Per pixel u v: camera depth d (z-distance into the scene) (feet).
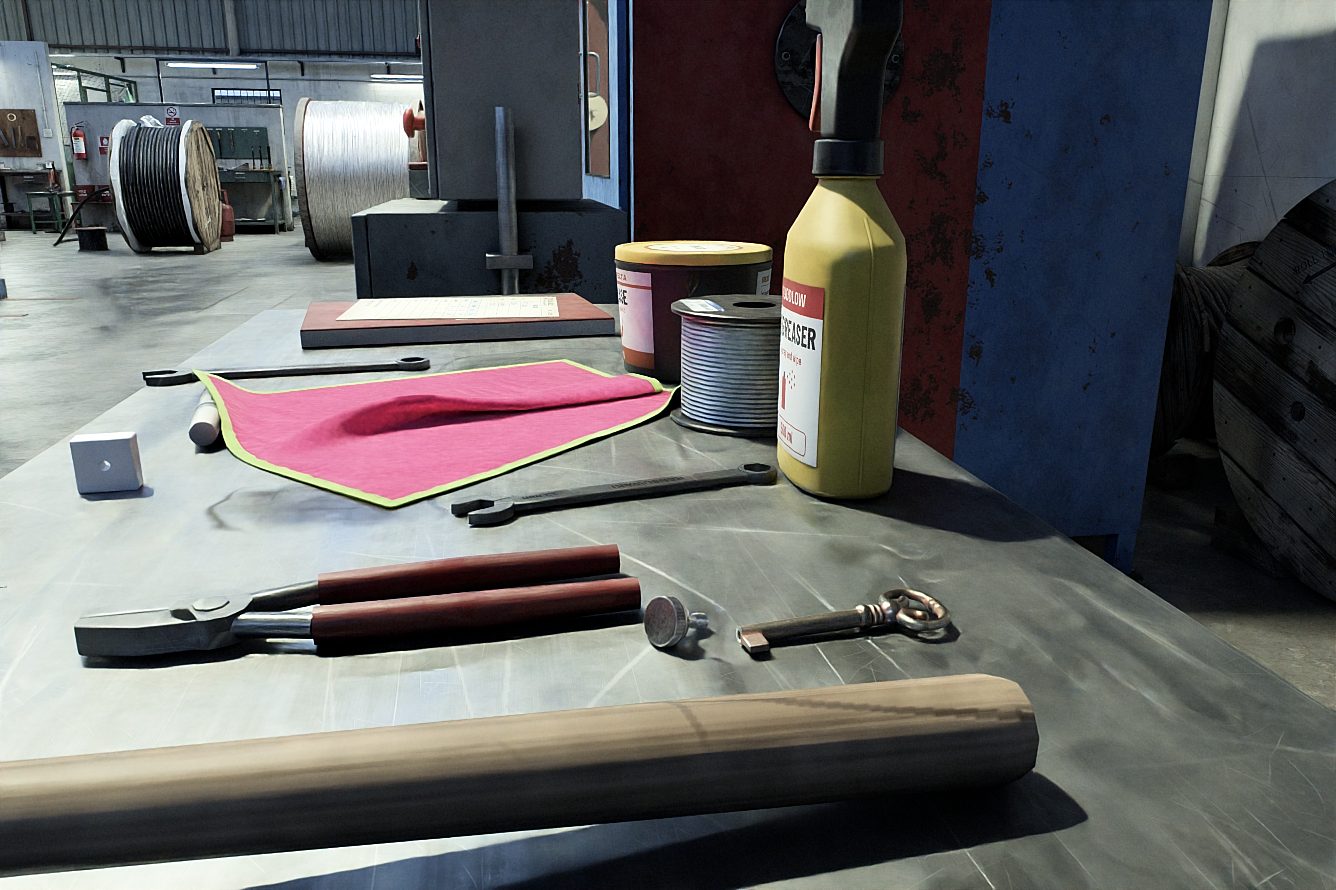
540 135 4.306
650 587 1.313
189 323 20.573
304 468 1.791
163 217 34.601
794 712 0.825
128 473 1.677
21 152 47.615
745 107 6.615
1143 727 0.992
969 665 1.113
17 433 12.238
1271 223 11.116
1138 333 7.549
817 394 1.612
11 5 57.198
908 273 7.114
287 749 0.739
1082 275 7.345
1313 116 10.487
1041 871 0.789
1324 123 10.352
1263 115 11.168
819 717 0.824
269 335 3.194
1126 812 0.862
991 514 1.595
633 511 1.599
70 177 49.114
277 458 1.858
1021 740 0.851
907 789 0.847
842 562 1.399
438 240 4.320
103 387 14.740
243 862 0.794
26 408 13.470
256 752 0.734
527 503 1.583
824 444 1.624
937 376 7.365
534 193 4.366
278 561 1.392
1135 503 7.947
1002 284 7.257
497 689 1.057
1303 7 10.558
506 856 0.803
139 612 1.140
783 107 6.657
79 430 2.060
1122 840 0.826
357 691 1.051
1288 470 8.032
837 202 1.581
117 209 33.941
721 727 0.803
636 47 6.400
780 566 1.384
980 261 7.182
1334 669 6.670
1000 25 6.754
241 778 0.715
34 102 47.207
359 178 31.648
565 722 0.789
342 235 32.708
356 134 31.697
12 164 47.744
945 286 7.188
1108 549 8.157
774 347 2.010
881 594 1.244
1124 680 1.083
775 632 1.155
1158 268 7.433
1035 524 1.551
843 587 1.316
